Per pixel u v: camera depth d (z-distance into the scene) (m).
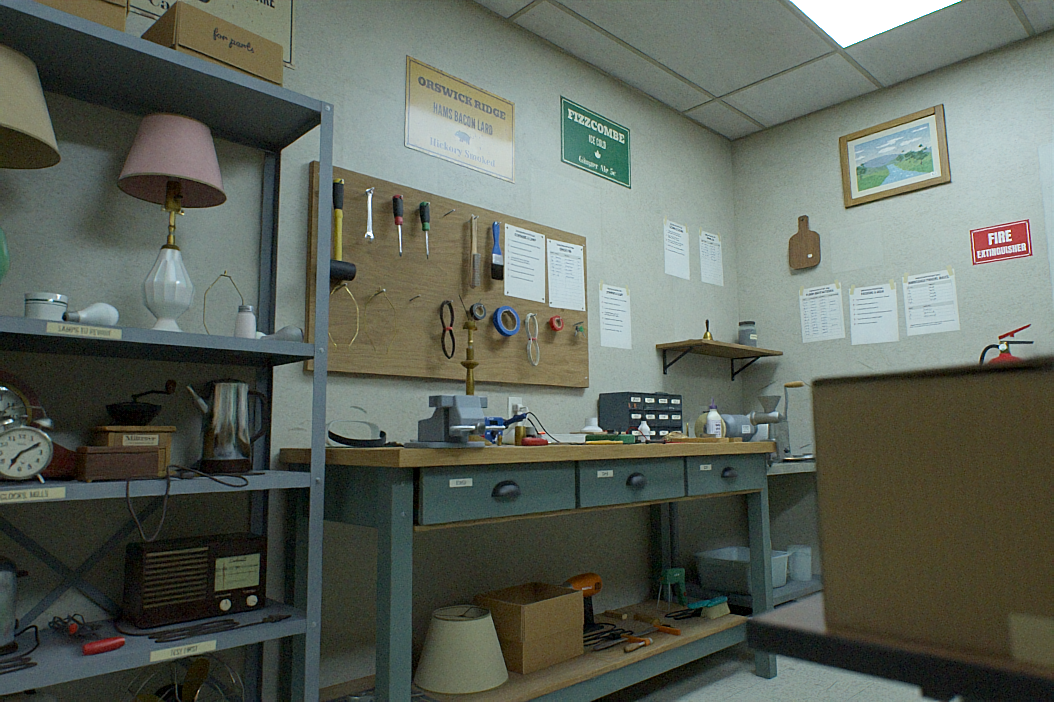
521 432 2.036
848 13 2.803
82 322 1.447
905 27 2.925
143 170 1.610
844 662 0.496
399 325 2.324
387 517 1.627
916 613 0.486
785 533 3.618
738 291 3.923
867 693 2.530
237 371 1.973
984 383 0.469
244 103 1.841
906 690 2.557
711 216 3.810
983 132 3.107
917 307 3.246
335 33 2.297
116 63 1.641
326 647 2.075
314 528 1.705
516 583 2.605
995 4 2.775
